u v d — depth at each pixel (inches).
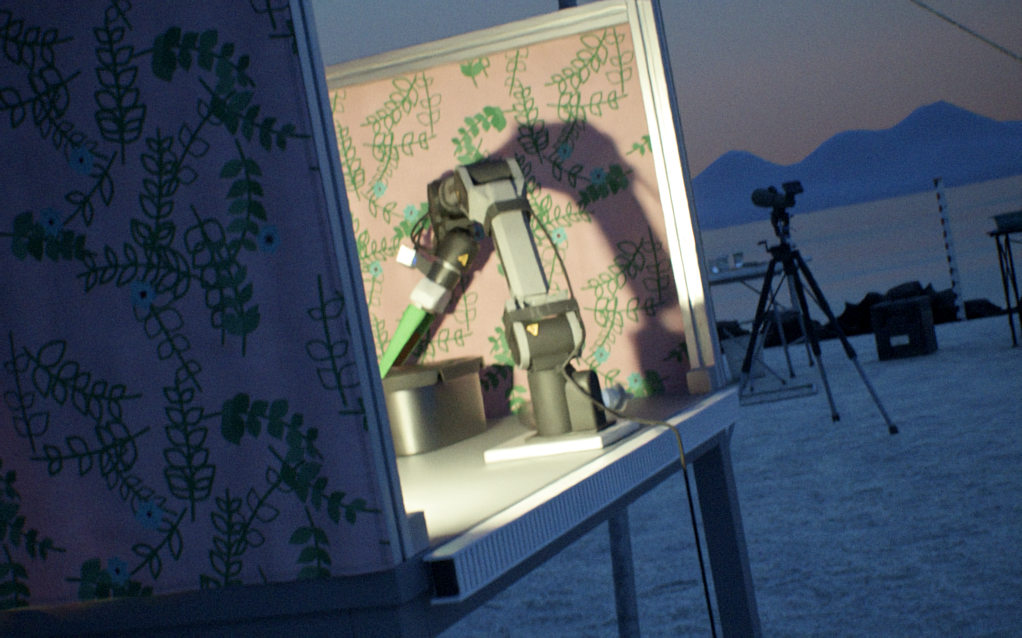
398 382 89.03
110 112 57.21
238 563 57.37
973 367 357.99
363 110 105.70
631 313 100.62
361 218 106.73
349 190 106.74
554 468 73.80
